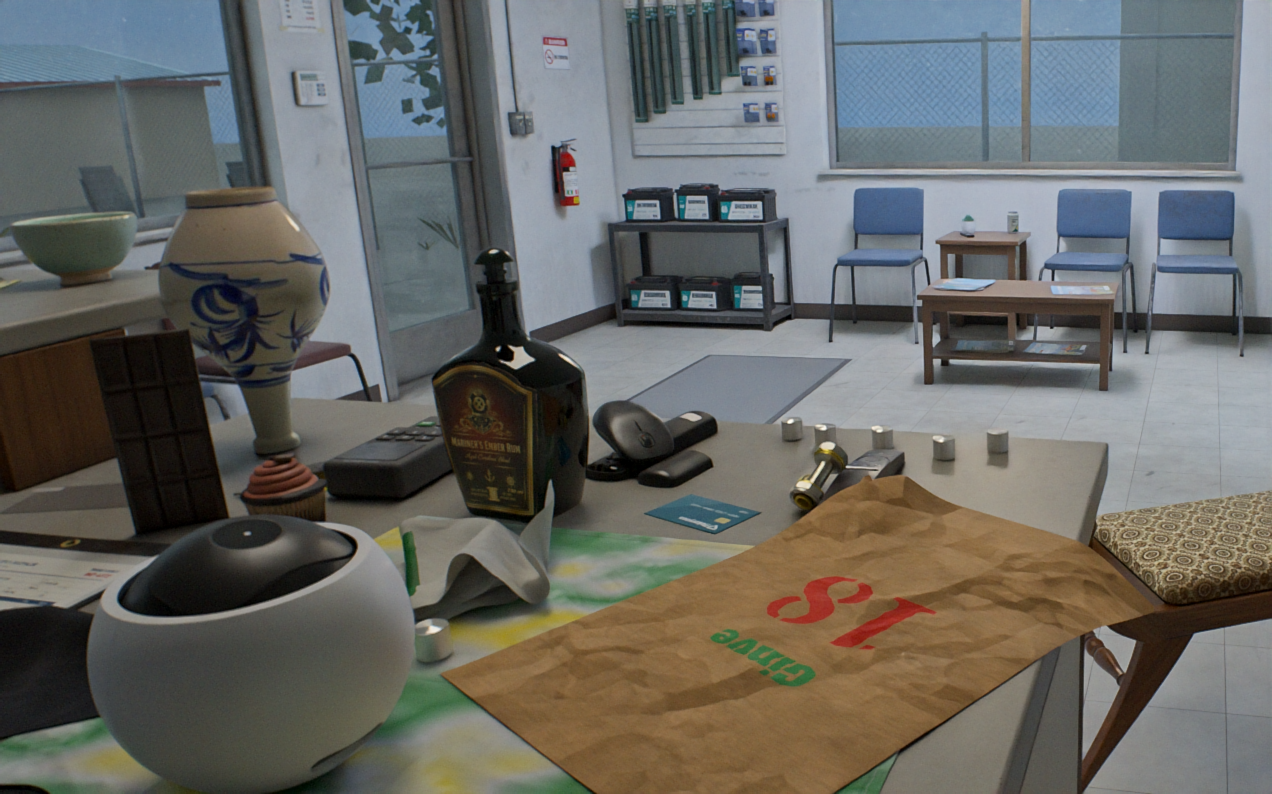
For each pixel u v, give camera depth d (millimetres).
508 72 5365
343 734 494
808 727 571
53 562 772
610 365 5301
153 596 462
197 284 936
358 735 506
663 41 6115
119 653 444
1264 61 5518
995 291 4807
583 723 573
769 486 946
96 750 537
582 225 6122
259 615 460
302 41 4061
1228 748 2094
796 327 6179
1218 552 1845
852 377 5020
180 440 834
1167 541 1893
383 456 918
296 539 501
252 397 1022
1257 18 5466
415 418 1163
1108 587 769
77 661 613
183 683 443
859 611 705
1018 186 5958
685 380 4971
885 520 844
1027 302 4693
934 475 972
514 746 553
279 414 1040
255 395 1021
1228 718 2198
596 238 6276
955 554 796
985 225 6057
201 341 967
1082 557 795
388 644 512
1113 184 5850
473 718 579
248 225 960
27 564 767
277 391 1032
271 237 973
